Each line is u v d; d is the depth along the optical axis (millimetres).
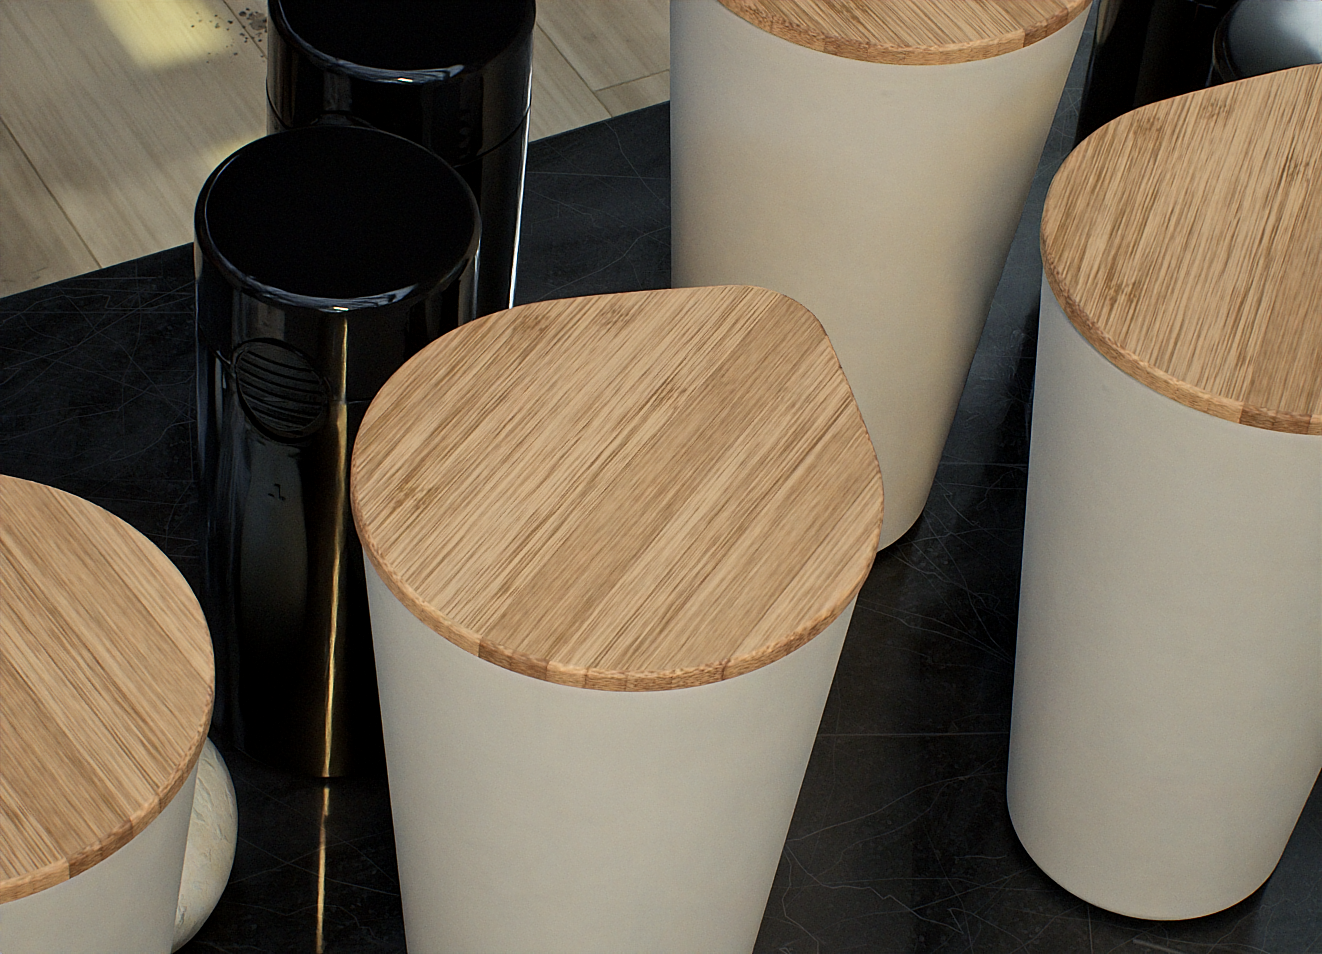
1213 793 1101
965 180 1115
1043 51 1090
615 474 935
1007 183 1132
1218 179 1034
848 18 1071
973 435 1302
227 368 1062
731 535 923
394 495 924
